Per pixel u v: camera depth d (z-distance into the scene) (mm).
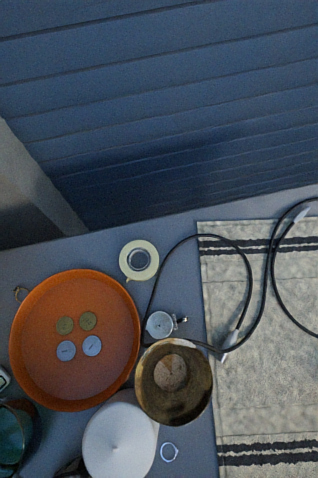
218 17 525
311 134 949
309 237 562
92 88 602
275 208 586
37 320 528
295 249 556
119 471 354
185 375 490
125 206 1134
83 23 493
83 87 596
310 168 1179
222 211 587
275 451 461
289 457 458
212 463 461
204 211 587
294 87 737
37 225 812
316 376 491
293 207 579
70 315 530
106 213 1154
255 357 501
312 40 614
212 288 538
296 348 504
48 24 476
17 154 667
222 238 560
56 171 833
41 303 537
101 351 510
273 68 665
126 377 480
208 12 514
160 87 645
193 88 666
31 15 456
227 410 479
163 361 497
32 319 529
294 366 496
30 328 525
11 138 652
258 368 496
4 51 499
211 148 903
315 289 533
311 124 907
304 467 453
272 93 744
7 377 495
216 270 547
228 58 609
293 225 570
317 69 693
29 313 532
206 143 872
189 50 578
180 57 585
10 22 459
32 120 650
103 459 357
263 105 768
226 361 501
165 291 542
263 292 530
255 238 564
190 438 472
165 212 1279
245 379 492
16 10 444
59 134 708
